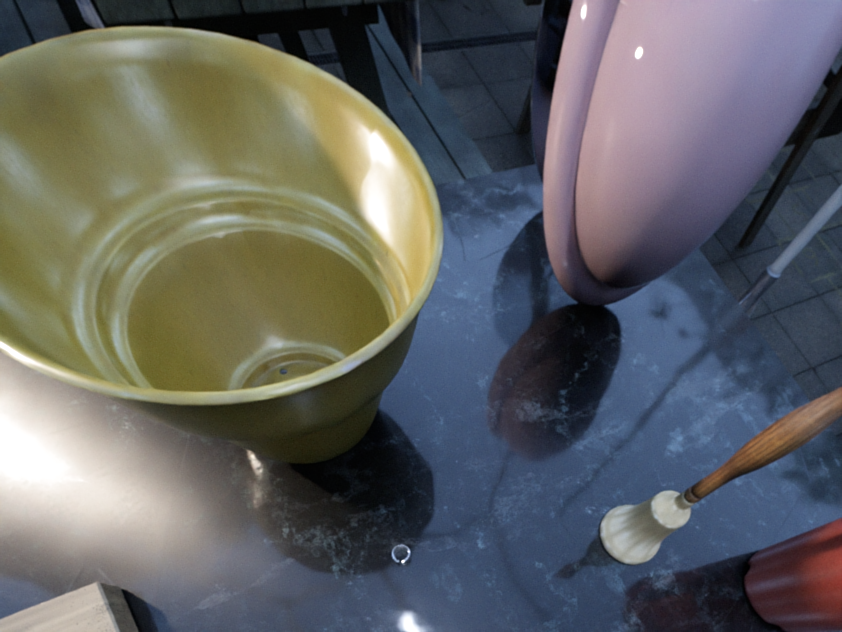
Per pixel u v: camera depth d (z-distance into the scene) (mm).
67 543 233
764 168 206
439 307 311
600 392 315
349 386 157
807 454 333
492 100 1592
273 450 212
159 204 195
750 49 159
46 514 235
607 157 207
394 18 628
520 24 1726
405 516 268
